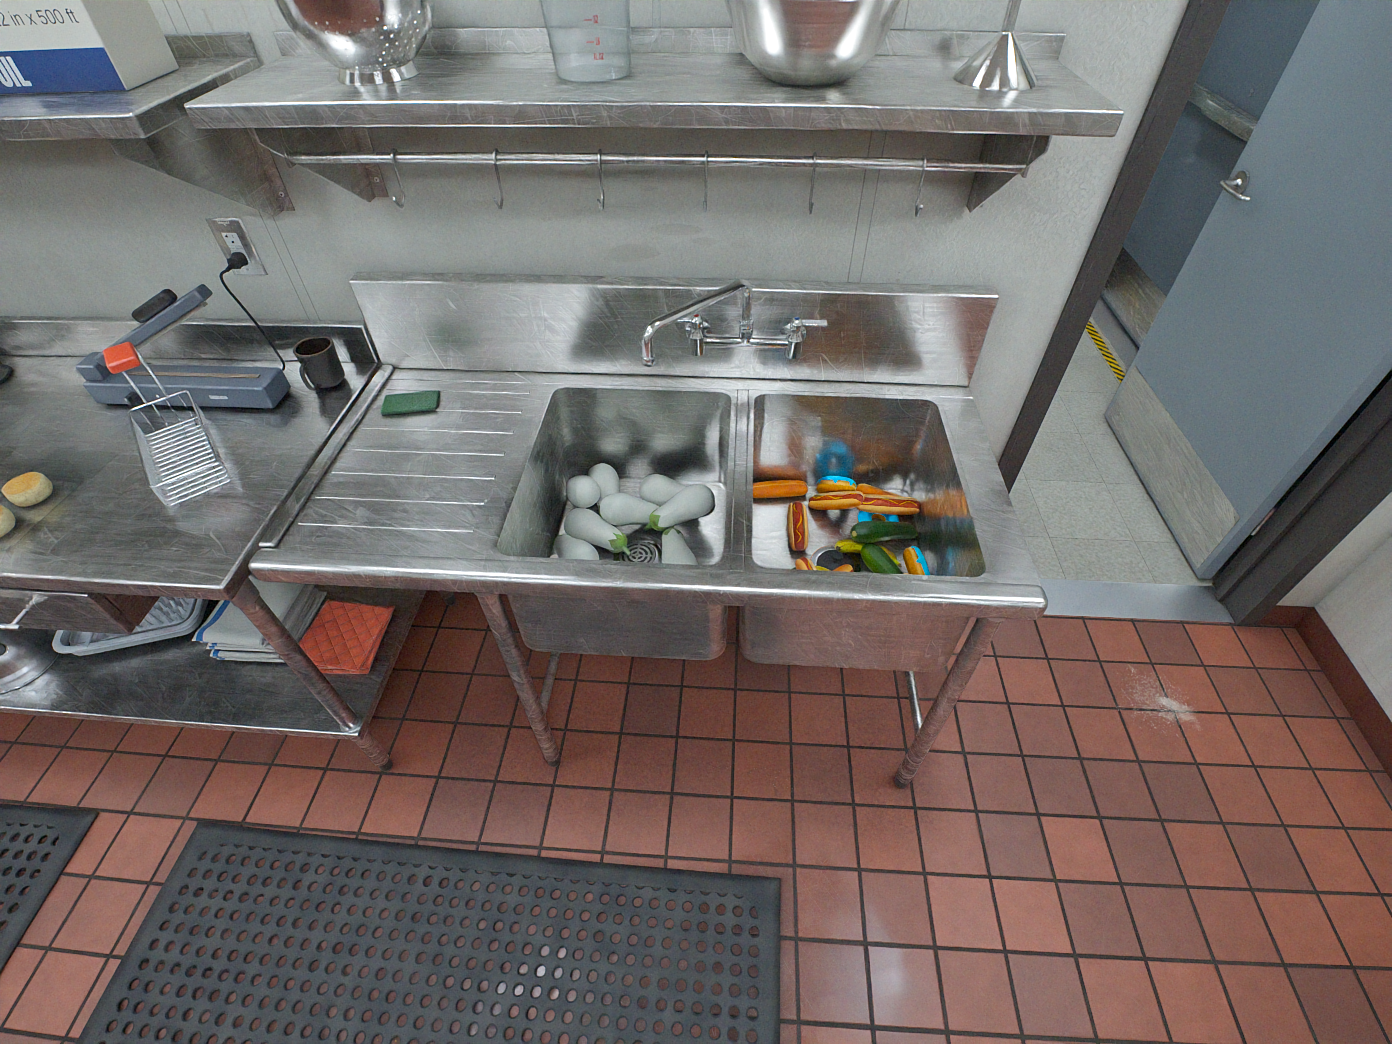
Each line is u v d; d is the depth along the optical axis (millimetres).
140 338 1352
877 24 861
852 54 883
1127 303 3313
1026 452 1652
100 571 1133
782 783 1774
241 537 1186
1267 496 1940
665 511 1491
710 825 1701
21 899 1566
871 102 884
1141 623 2116
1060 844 1658
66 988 1450
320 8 864
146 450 1319
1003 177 1070
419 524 1207
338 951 1508
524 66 1038
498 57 1084
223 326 1520
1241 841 1653
